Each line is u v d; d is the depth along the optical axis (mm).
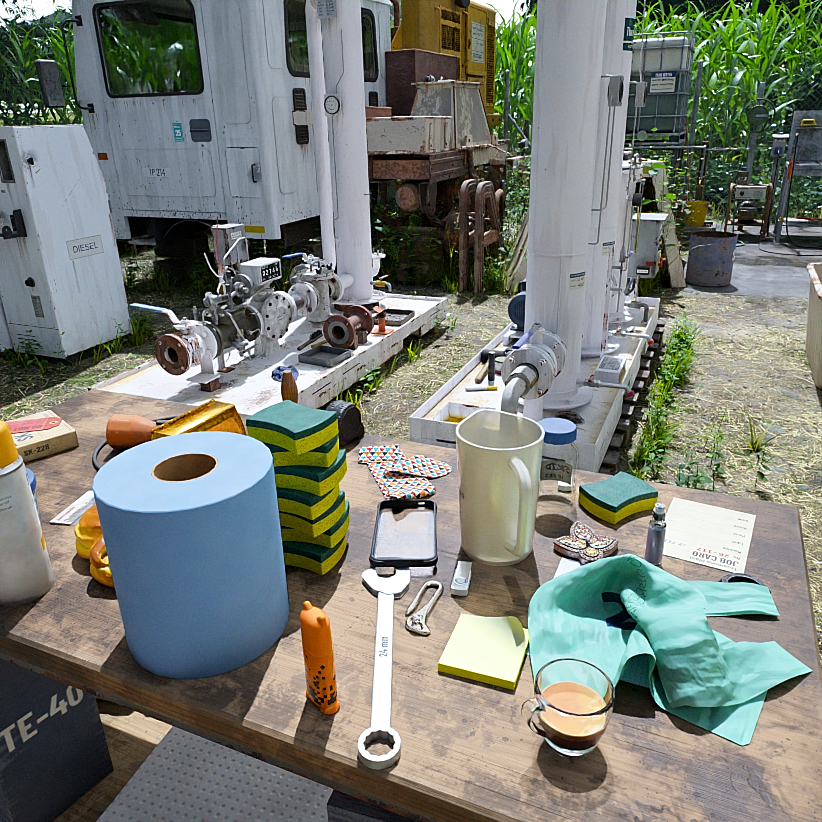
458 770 579
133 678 685
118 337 4591
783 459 2900
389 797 585
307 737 614
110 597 802
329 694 630
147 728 1341
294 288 4009
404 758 591
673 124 7821
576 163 2440
